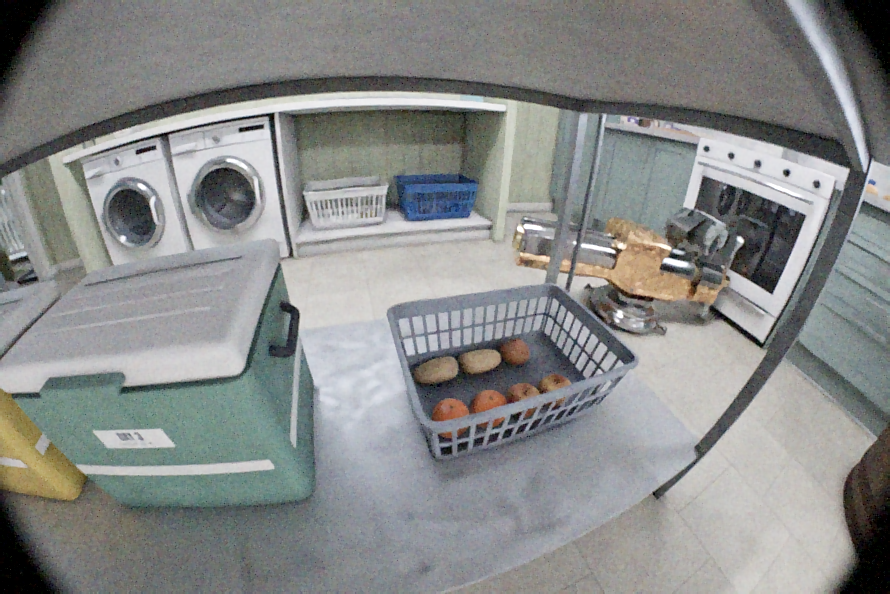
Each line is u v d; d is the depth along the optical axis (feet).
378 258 5.903
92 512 0.940
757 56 0.436
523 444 1.855
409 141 7.240
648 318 4.066
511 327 2.962
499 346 2.668
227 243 5.195
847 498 1.255
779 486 1.763
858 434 1.865
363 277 5.222
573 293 5.022
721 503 1.818
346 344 2.648
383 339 2.736
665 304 4.819
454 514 1.451
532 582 1.564
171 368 0.805
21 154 0.965
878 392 1.703
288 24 0.674
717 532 1.606
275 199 5.143
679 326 4.238
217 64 0.928
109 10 0.260
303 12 0.604
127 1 0.266
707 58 0.597
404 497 1.526
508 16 0.680
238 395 0.955
